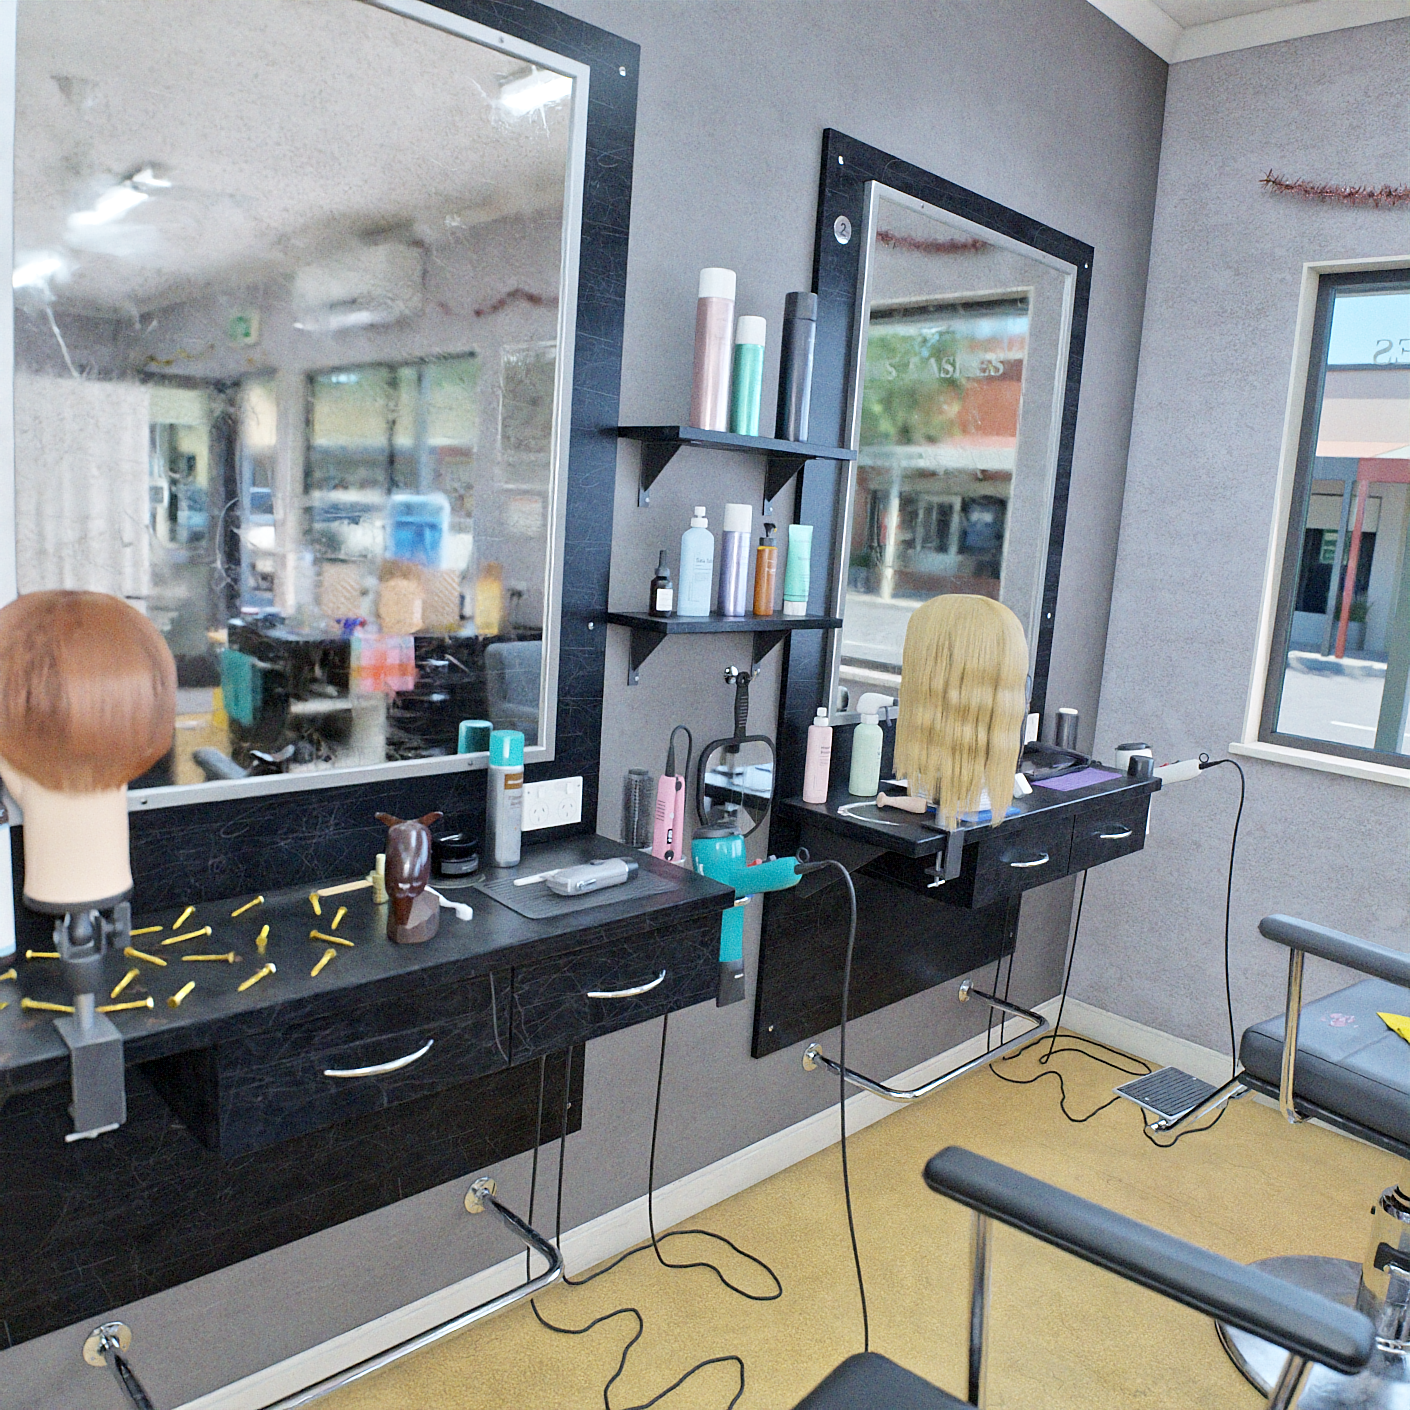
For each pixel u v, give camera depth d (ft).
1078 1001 10.645
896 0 6.940
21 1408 4.627
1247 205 9.053
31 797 3.332
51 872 3.355
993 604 6.466
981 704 6.405
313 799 5.089
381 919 4.782
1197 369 9.461
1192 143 9.328
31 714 3.083
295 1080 4.121
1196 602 9.617
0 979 3.882
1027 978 10.261
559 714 5.981
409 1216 5.906
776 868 5.561
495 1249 6.361
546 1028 4.929
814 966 7.892
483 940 4.637
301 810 5.057
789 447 6.225
